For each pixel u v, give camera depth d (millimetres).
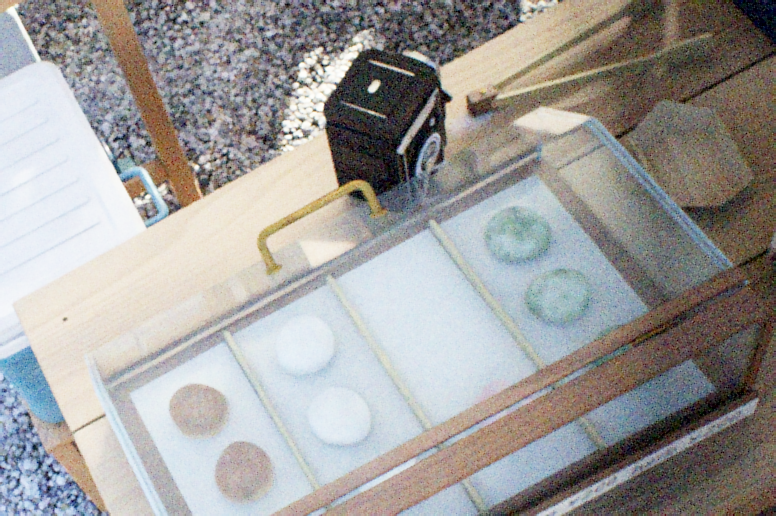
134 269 1233
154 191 1609
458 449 880
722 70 1147
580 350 887
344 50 2394
